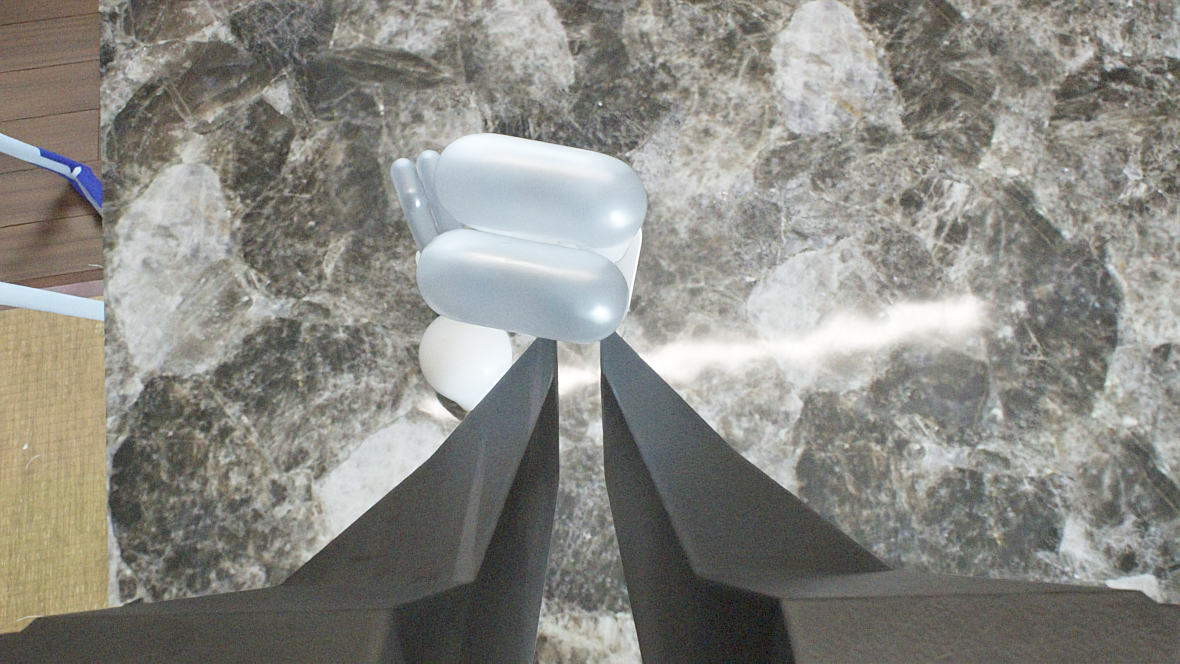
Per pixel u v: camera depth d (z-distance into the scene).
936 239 0.542
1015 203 0.550
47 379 1.349
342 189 0.551
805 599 0.051
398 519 0.081
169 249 0.537
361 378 0.511
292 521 0.484
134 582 0.473
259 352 0.516
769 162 0.558
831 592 0.055
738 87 0.576
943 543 0.482
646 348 0.518
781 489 0.084
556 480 0.117
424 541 0.078
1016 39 0.590
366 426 0.502
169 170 0.554
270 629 0.051
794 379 0.512
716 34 0.590
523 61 0.582
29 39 1.549
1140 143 0.564
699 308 0.526
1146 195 0.552
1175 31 0.593
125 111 0.568
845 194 0.551
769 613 0.054
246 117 0.567
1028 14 0.597
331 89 0.574
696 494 0.084
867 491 0.491
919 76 0.580
